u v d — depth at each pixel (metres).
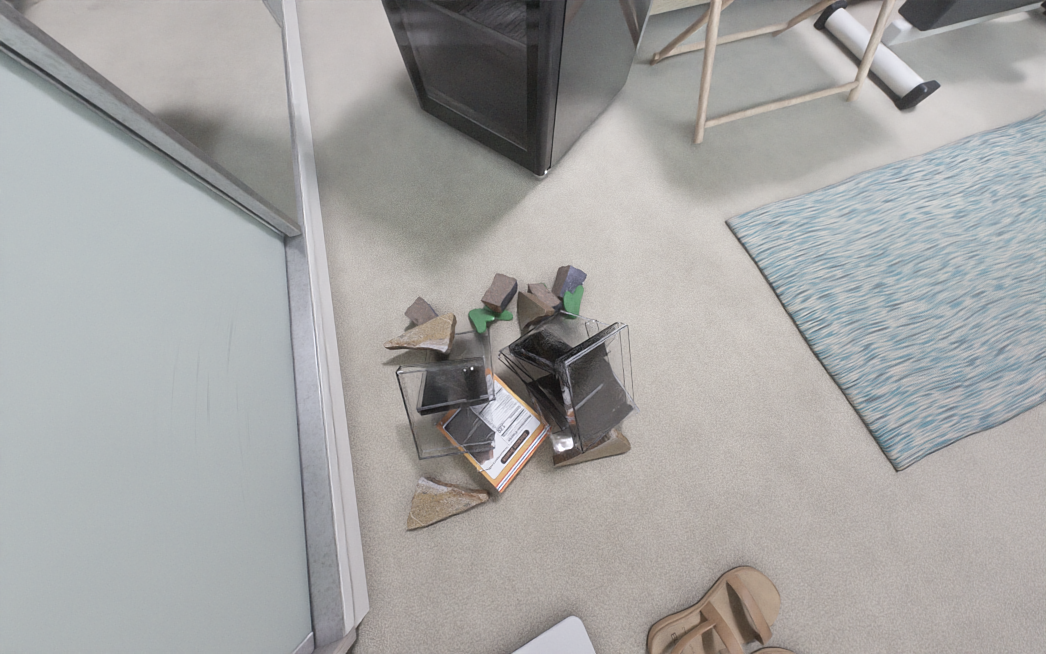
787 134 0.818
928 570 0.498
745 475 0.546
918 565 0.500
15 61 0.288
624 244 0.707
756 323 0.641
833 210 0.723
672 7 0.926
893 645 0.467
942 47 0.933
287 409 0.478
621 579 0.496
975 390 0.583
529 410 0.529
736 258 0.693
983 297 0.651
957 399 0.578
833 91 0.803
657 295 0.663
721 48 0.937
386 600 0.489
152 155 0.391
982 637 0.470
